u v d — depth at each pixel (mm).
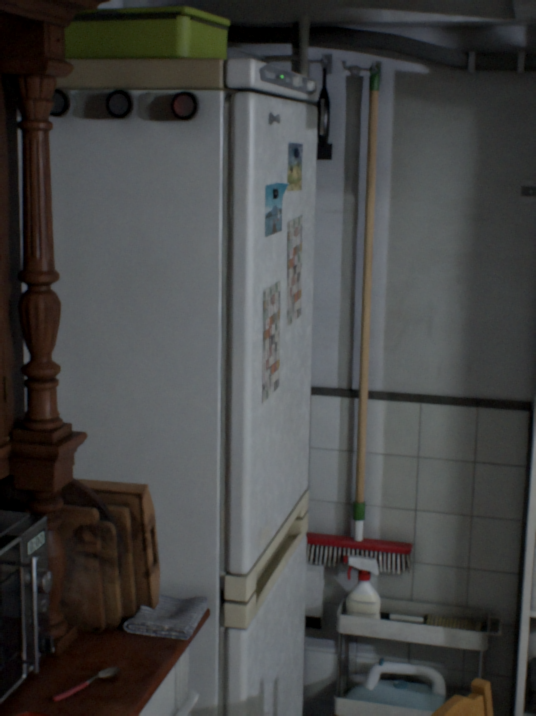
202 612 2078
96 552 1958
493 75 2648
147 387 2115
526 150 2661
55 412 1866
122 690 1800
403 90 2708
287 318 2338
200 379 2084
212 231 2022
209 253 2032
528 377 2762
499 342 2764
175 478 2136
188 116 1957
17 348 1873
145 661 1903
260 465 2183
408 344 2825
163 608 2092
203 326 2062
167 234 2046
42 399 1845
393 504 2908
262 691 2333
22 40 1715
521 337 2748
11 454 1844
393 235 2782
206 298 2050
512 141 2665
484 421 2804
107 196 2062
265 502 2247
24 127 1755
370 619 2825
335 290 2847
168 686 2014
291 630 2602
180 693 2070
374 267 2810
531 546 2532
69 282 2115
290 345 2387
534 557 2554
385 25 2647
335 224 2815
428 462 2862
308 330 2572
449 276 2765
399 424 2863
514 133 2660
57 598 1926
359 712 2883
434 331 2801
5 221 1801
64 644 1932
